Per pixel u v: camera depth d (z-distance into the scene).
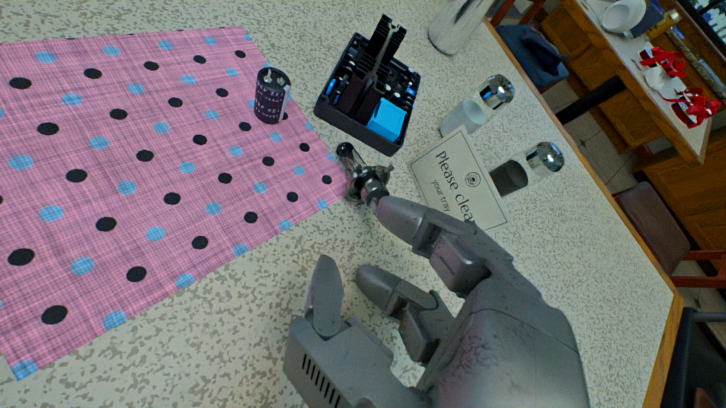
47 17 0.190
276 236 0.202
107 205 0.164
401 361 0.207
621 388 0.303
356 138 0.270
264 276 0.188
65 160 0.163
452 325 0.112
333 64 0.298
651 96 0.901
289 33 0.287
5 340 0.128
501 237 0.311
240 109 0.227
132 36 0.210
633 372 0.323
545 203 0.378
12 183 0.150
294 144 0.237
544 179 0.401
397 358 0.207
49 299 0.139
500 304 0.092
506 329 0.083
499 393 0.070
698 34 2.347
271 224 0.202
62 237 0.150
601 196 0.462
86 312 0.143
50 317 0.137
